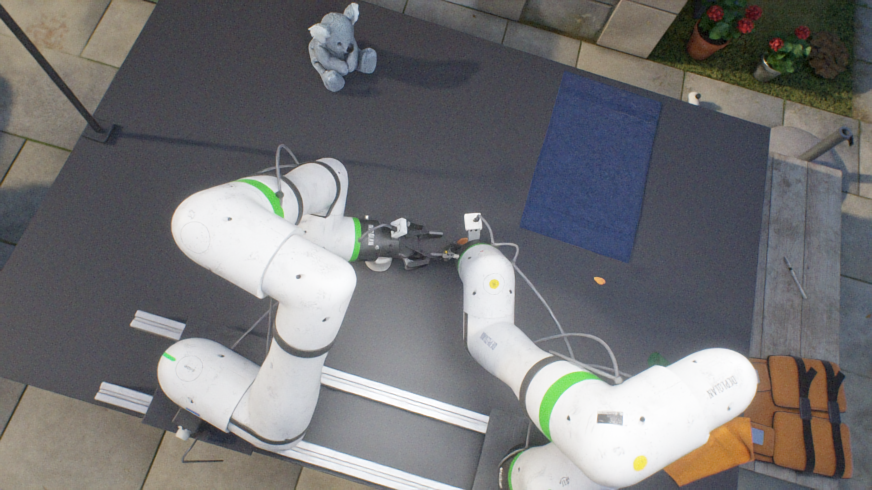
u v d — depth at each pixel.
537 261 1.623
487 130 1.741
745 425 1.531
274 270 0.886
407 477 1.367
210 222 0.884
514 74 1.817
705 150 1.804
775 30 2.969
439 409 1.432
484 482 1.377
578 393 0.883
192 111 1.654
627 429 0.808
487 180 1.687
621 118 1.804
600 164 1.742
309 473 2.062
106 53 2.508
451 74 1.791
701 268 1.672
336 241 1.356
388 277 1.560
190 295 1.487
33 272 1.463
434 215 1.633
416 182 1.660
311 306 0.892
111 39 2.532
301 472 2.063
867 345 2.462
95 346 1.423
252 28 1.765
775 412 1.798
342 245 1.363
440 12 2.775
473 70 1.805
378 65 1.772
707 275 1.667
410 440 1.433
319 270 0.889
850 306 2.512
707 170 1.781
